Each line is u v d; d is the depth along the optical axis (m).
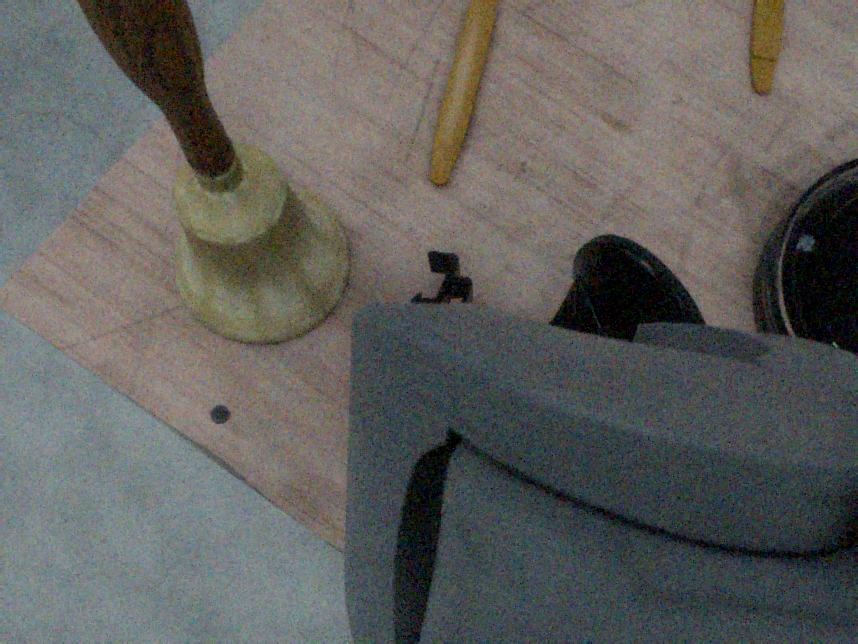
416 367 0.088
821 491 0.058
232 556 1.063
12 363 1.104
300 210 0.249
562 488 0.068
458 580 0.064
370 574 0.118
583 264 0.237
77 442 1.085
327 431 0.269
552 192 0.293
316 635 1.046
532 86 0.302
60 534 1.058
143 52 0.154
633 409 0.065
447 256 0.243
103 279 0.277
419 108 0.297
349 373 0.274
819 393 0.079
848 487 0.059
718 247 0.291
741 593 0.056
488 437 0.074
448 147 0.290
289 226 0.239
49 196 1.160
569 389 0.069
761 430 0.063
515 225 0.289
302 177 0.289
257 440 0.267
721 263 0.290
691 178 0.297
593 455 0.064
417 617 0.113
